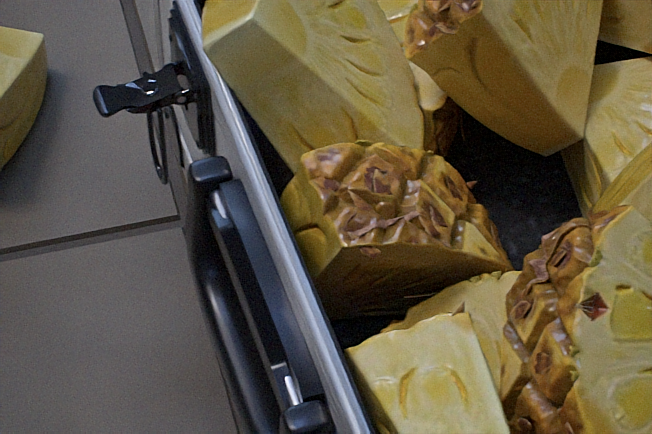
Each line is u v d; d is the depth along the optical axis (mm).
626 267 509
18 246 683
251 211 544
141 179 704
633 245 511
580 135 606
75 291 669
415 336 508
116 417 635
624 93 619
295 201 554
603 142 602
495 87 589
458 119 651
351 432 483
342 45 582
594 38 615
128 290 670
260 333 520
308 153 549
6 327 658
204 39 556
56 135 718
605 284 505
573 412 496
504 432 476
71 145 715
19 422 633
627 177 563
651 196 548
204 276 573
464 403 487
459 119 651
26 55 710
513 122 601
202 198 557
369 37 597
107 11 762
